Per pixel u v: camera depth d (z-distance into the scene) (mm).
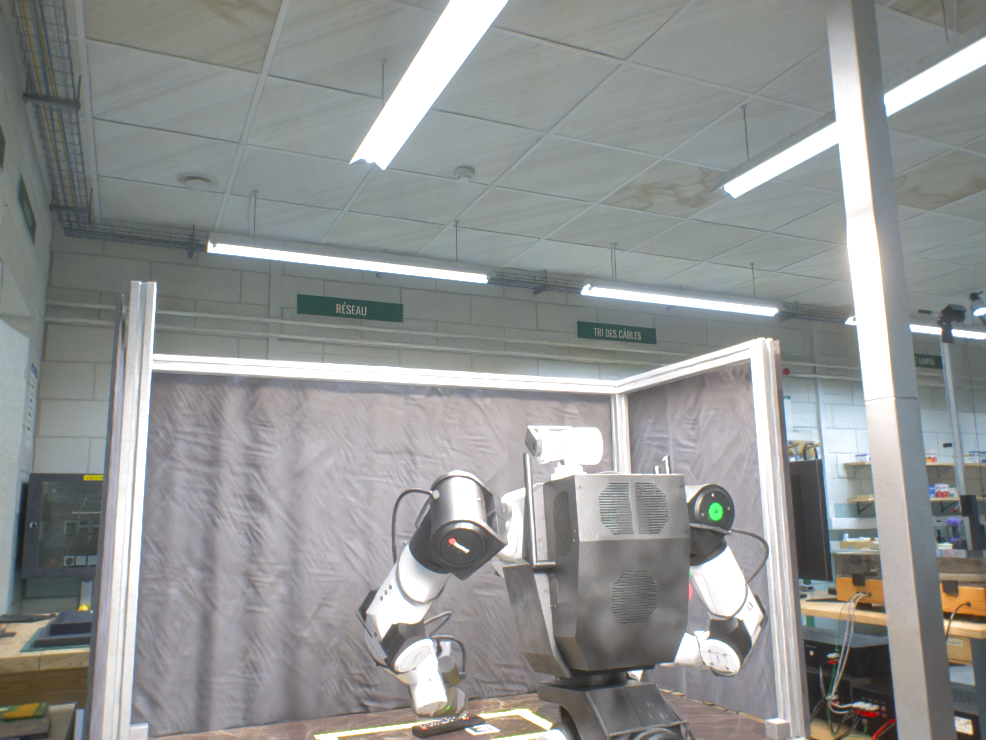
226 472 2057
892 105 2763
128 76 3076
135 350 1368
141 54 2932
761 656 1967
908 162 3966
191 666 1962
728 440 2118
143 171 3907
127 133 3523
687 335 6286
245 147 3676
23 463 3912
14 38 2815
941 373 7458
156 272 4716
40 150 3660
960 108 3441
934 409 7340
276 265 4984
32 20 2535
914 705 1658
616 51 2970
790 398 6623
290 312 5008
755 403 1942
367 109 3355
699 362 2156
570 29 2830
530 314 5727
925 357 7396
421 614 1360
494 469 2362
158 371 2010
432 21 2769
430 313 5404
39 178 3854
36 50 2895
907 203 4498
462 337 5415
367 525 2188
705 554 1397
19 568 4017
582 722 1215
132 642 1292
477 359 5491
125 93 3197
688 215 4618
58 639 2037
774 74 3144
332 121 3450
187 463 2031
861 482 6798
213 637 1974
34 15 2536
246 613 2033
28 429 4005
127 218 4506
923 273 5843
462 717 1936
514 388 2378
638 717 1191
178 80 3109
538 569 1267
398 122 2852
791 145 3038
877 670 2248
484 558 1258
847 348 7005
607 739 1143
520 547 1281
